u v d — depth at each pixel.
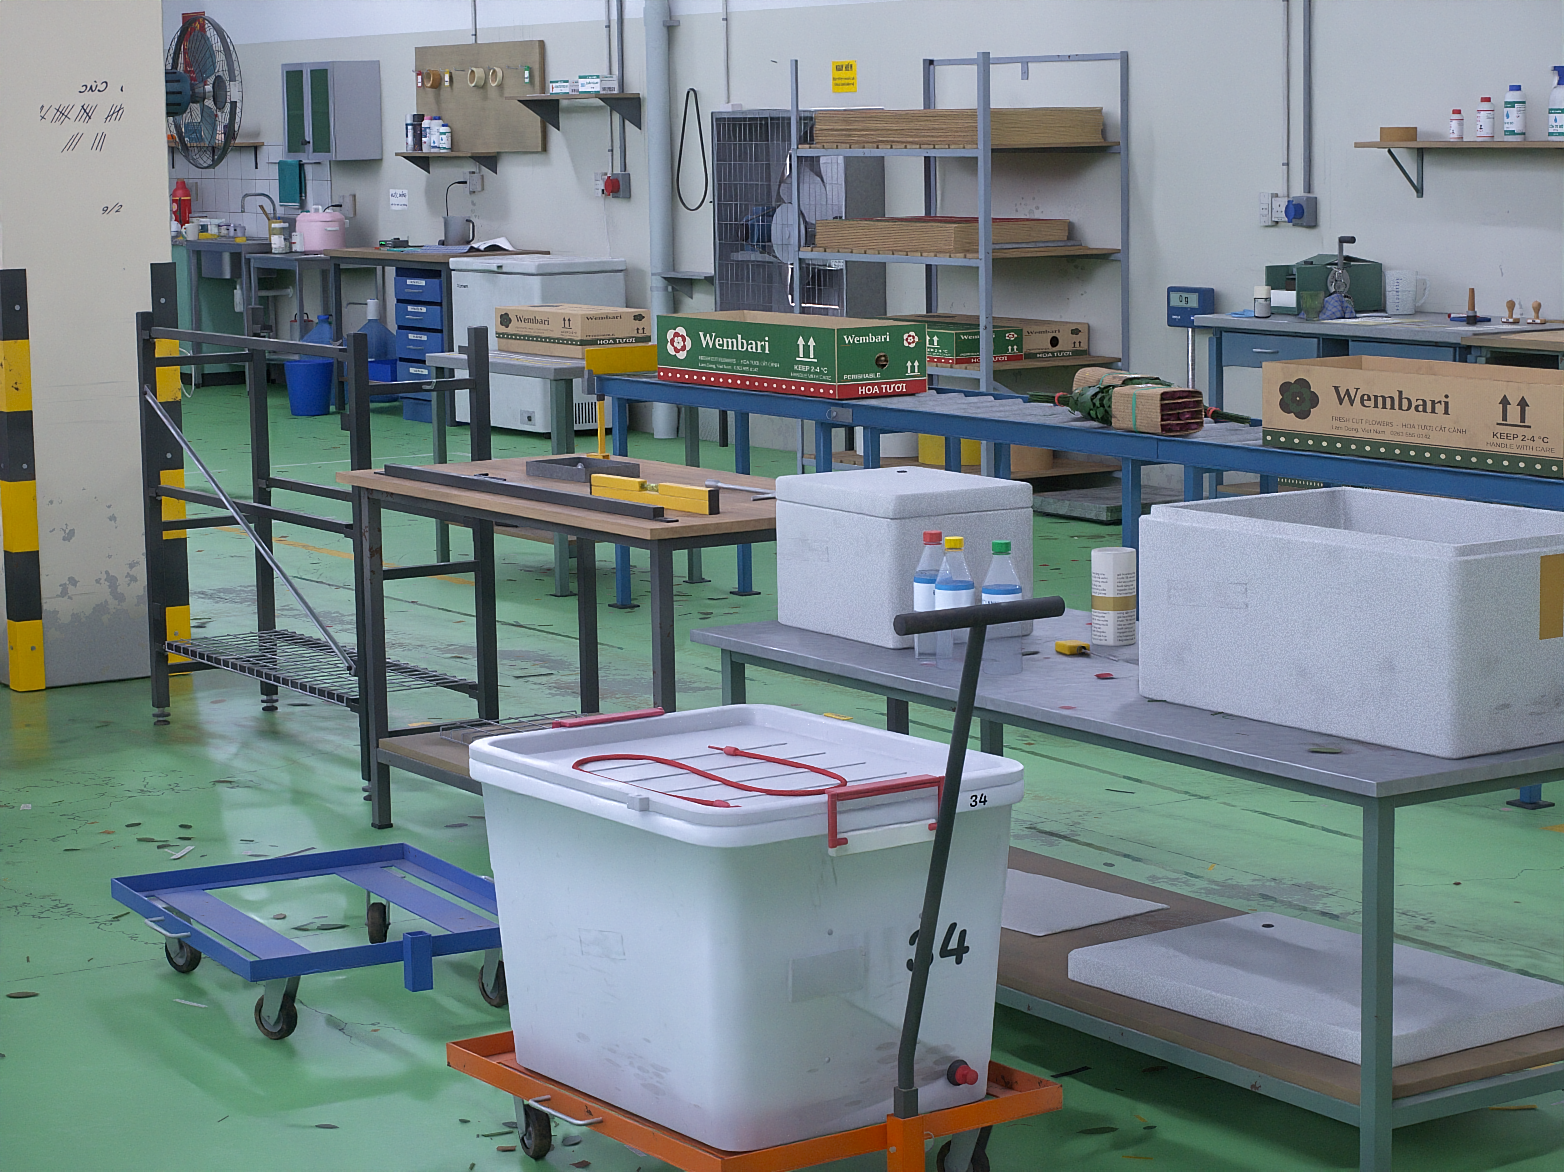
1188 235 13.264
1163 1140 5.163
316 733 8.725
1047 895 6.065
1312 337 12.308
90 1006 6.054
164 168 9.495
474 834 7.462
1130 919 5.889
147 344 8.745
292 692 9.358
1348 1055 4.981
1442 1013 5.064
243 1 20.415
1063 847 7.228
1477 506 5.304
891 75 14.846
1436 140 12.074
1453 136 11.811
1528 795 7.547
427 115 18.436
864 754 5.076
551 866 4.922
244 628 10.557
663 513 6.477
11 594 9.412
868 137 13.876
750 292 15.937
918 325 10.002
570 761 5.060
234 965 5.740
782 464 15.199
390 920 6.672
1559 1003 5.144
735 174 15.826
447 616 10.737
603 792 4.743
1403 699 4.889
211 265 19.914
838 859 4.657
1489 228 11.894
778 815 4.570
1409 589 4.859
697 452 11.359
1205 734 5.057
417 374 17.569
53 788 8.056
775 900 4.607
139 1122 5.344
